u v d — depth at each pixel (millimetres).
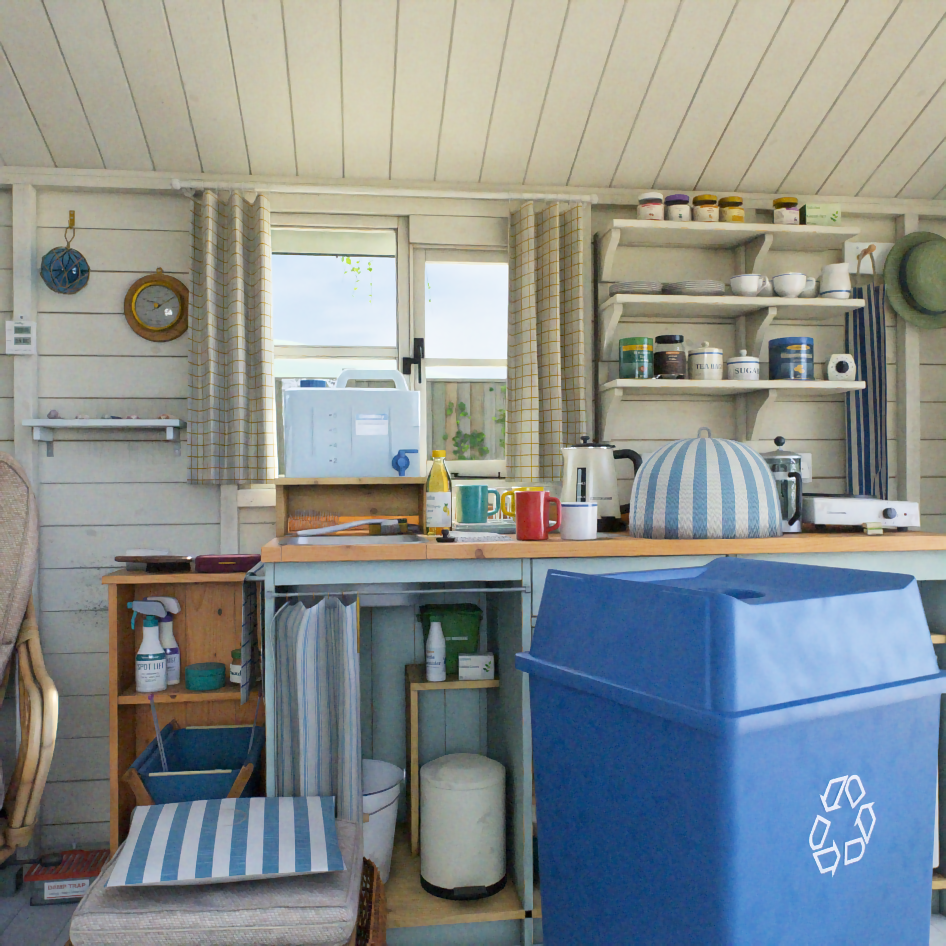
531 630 1911
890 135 2345
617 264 2528
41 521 2326
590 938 1449
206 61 2004
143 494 2360
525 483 2449
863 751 1317
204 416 2305
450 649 2261
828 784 1278
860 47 2067
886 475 2503
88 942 1326
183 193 2327
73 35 1921
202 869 1370
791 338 2402
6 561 2042
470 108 2178
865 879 1327
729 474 1958
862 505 2123
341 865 1412
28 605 2135
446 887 1956
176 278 2371
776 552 1951
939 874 2059
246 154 2287
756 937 1211
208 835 1442
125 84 2052
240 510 2393
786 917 1241
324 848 1447
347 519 2369
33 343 2264
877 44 2061
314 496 2281
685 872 1250
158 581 2131
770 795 1217
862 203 2577
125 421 2239
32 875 2123
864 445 2525
